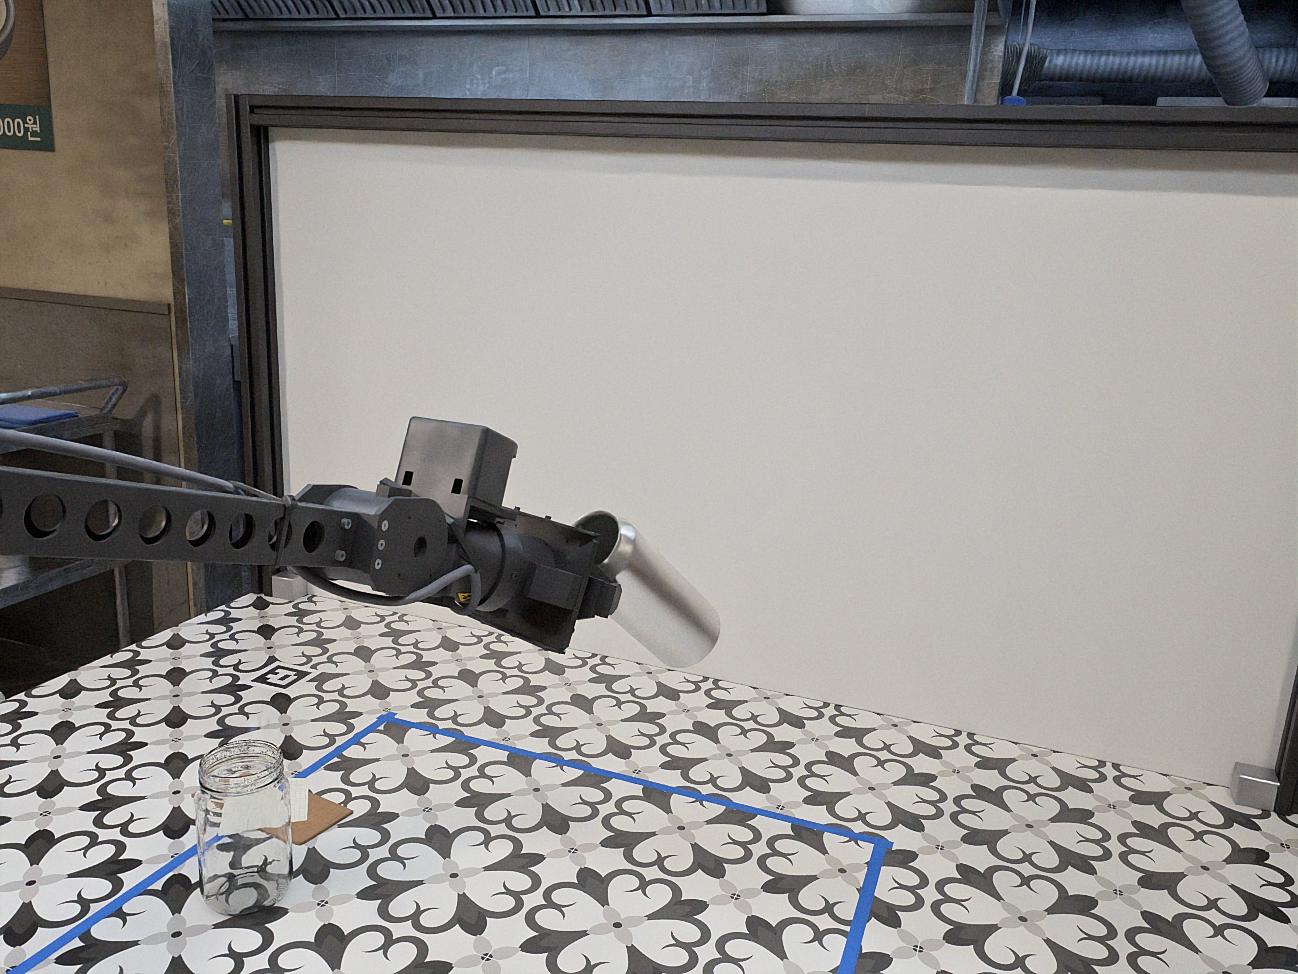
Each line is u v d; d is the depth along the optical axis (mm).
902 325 1247
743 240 1294
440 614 1588
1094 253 1156
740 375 1334
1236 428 1144
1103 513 1212
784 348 1305
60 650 2720
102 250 2381
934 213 1207
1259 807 1186
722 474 1372
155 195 2296
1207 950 947
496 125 1336
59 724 1235
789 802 1147
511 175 1387
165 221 2302
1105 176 1136
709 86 3692
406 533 616
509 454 719
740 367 1331
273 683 1362
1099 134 1094
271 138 1510
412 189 1446
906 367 1256
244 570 3888
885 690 1356
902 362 1257
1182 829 1138
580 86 3854
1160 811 1171
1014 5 5649
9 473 393
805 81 3576
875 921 960
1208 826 1146
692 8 3491
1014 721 1304
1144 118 1076
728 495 1376
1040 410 1212
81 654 2696
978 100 3404
